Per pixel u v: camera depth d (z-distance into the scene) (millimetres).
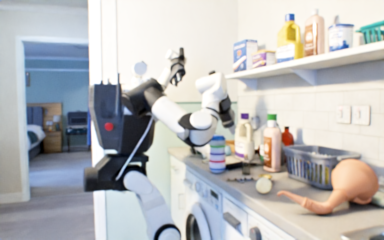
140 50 2251
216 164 1468
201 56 2407
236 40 2496
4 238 2738
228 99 1282
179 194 2015
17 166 3763
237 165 1573
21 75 3707
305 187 1216
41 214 3348
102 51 2165
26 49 6647
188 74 2381
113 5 2156
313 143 1644
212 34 2426
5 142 3705
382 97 1230
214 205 1466
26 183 3794
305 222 860
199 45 2396
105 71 2180
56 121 7639
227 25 2464
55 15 3806
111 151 2224
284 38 1614
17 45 3673
